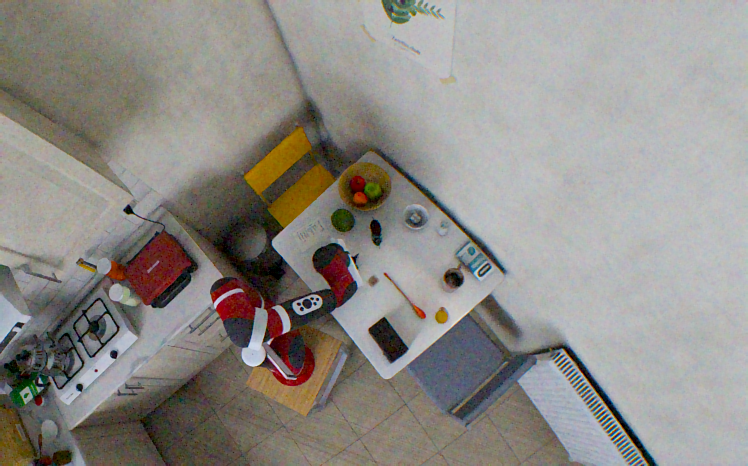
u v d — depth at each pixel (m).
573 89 0.452
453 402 1.465
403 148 1.276
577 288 0.821
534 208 0.801
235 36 1.253
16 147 0.937
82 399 2.086
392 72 0.941
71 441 2.105
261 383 1.862
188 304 1.791
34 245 1.250
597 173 0.524
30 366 1.839
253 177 1.778
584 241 0.684
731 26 0.197
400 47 0.810
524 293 1.158
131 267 1.849
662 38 0.269
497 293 1.390
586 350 0.945
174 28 1.133
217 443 2.593
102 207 1.274
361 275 1.515
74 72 1.121
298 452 2.291
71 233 1.294
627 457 0.875
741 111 0.234
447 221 1.320
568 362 1.043
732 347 0.406
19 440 2.223
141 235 1.956
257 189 1.855
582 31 0.362
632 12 0.280
